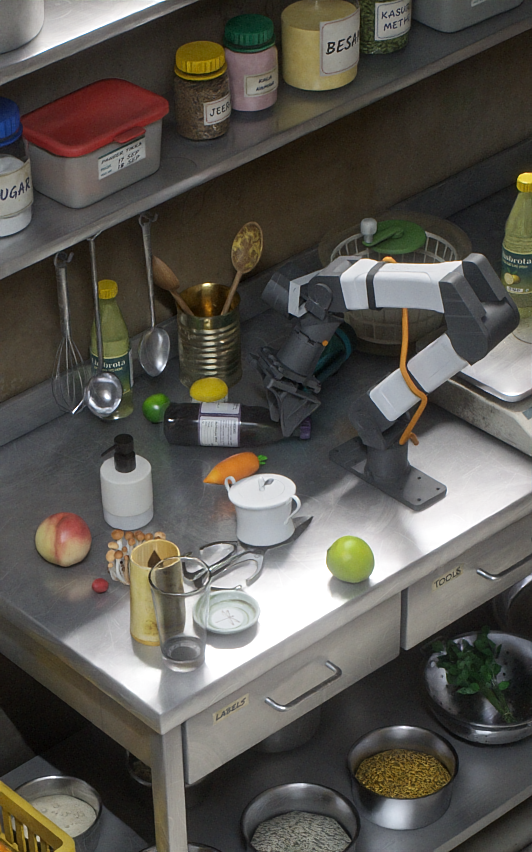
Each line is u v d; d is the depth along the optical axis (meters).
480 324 3.184
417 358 3.319
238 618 3.275
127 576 3.348
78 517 3.384
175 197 3.658
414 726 3.949
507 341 3.601
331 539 3.410
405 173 3.984
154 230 3.665
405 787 3.899
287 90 3.499
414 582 3.379
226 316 3.647
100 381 3.610
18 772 4.070
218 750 3.289
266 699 3.299
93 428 3.680
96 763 4.071
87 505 3.524
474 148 4.069
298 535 3.417
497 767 3.981
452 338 3.224
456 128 4.011
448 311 3.201
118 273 3.661
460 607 3.506
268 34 3.373
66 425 3.692
